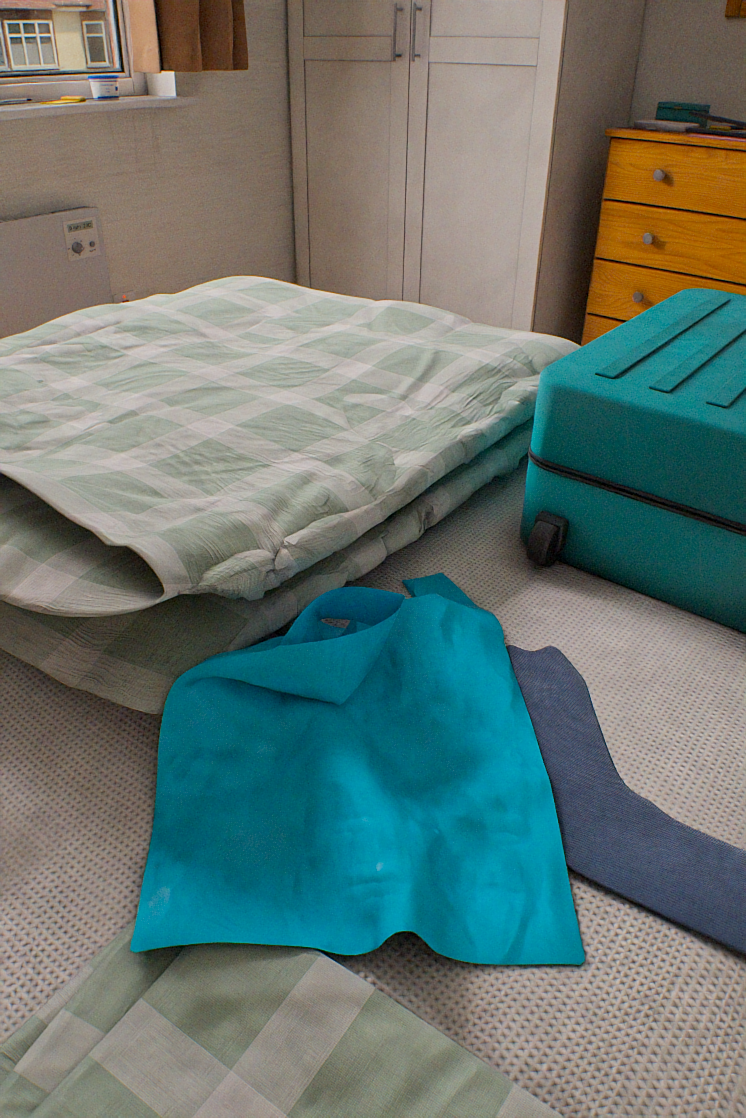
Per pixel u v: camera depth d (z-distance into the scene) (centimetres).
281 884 55.6
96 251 229.6
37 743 67.0
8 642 70.4
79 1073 43.6
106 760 65.6
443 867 56.3
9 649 69.8
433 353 115.0
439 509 93.0
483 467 100.9
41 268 218.0
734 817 61.1
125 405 99.5
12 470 71.5
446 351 115.5
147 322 124.7
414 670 73.5
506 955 51.6
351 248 288.4
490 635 76.7
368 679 74.0
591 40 225.0
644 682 73.9
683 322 99.6
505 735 67.7
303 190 289.6
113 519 68.3
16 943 51.6
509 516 100.7
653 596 85.2
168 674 66.6
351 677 67.7
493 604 84.4
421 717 70.2
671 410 75.8
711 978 50.5
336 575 79.6
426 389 106.7
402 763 65.2
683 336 95.7
